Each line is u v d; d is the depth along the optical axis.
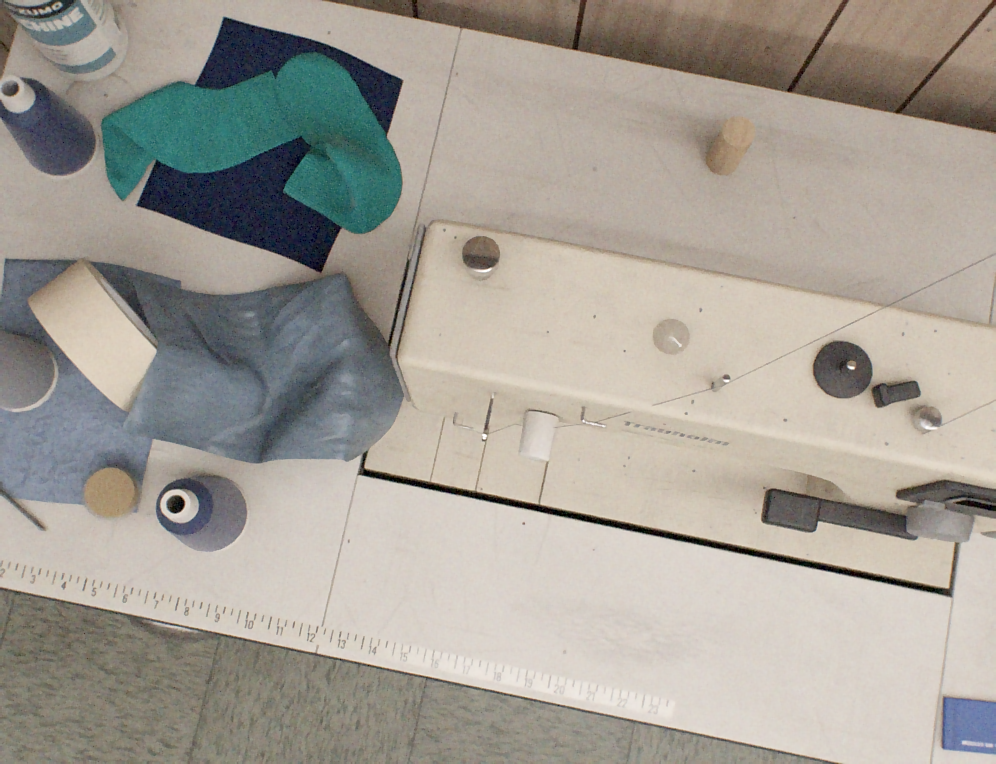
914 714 0.882
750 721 0.879
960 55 0.927
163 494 0.811
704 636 0.890
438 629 0.888
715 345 0.651
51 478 0.903
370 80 0.968
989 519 0.767
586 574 0.897
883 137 0.967
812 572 0.900
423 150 0.958
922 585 0.921
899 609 0.896
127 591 0.889
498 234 0.665
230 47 0.971
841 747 0.877
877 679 0.886
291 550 0.897
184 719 1.603
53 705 1.603
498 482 0.912
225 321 0.920
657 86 0.972
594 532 0.903
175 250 0.939
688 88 0.972
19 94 0.842
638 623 0.891
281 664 1.619
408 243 0.944
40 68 0.966
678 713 0.879
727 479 0.912
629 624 0.891
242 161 0.952
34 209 0.944
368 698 1.612
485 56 0.975
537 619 0.890
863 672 0.887
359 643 0.884
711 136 0.965
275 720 1.605
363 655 0.883
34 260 0.935
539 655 0.885
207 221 0.943
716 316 0.654
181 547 0.896
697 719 0.879
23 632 1.621
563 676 0.883
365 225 0.936
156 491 0.903
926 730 0.880
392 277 0.938
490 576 0.896
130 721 1.601
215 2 0.979
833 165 0.962
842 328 0.652
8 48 1.324
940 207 0.957
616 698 0.880
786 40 0.959
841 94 1.030
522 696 0.881
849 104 1.045
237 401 0.894
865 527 0.826
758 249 0.948
